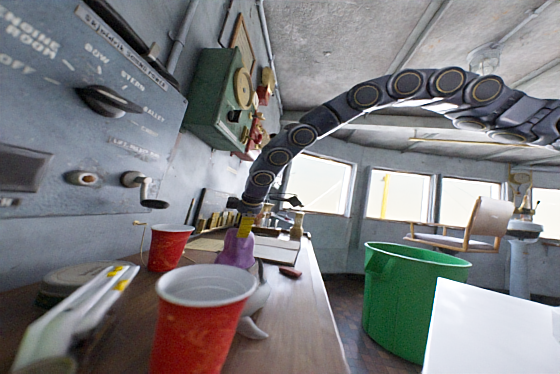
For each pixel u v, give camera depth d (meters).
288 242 0.730
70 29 0.172
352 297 1.781
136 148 0.259
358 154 2.486
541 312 0.302
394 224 2.298
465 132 1.632
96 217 0.340
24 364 0.113
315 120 0.267
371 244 1.617
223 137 0.562
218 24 0.582
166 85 0.288
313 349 0.201
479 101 0.260
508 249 2.286
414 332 1.071
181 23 0.442
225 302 0.129
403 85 0.247
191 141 0.563
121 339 0.185
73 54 0.177
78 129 0.192
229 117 0.523
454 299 0.315
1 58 0.138
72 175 0.189
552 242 2.320
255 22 0.845
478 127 0.295
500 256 2.270
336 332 0.233
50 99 0.168
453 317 0.254
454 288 0.369
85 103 0.192
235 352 0.185
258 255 0.506
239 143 0.649
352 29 0.938
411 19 0.860
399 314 1.123
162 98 0.286
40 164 0.165
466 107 0.273
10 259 0.245
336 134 2.248
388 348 1.111
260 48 0.966
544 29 0.840
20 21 0.144
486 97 0.255
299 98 1.587
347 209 2.278
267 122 1.390
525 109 0.260
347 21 0.902
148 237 0.470
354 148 2.465
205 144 0.640
